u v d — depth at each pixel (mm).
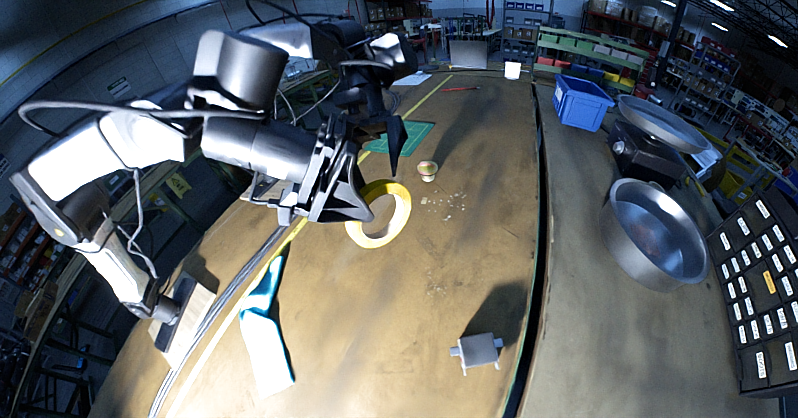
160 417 187
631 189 368
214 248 484
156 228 2148
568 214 411
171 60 2795
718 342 138
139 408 184
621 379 190
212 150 141
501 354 267
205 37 87
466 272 364
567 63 978
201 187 2614
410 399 244
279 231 485
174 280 423
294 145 173
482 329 297
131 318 1177
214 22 3242
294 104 2756
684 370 149
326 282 385
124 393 194
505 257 371
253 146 155
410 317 326
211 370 272
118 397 182
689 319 195
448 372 263
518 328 287
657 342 200
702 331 169
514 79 1121
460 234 419
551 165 526
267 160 166
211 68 104
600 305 275
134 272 217
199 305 352
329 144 167
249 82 119
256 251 457
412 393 249
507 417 719
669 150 369
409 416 228
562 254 353
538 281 1146
